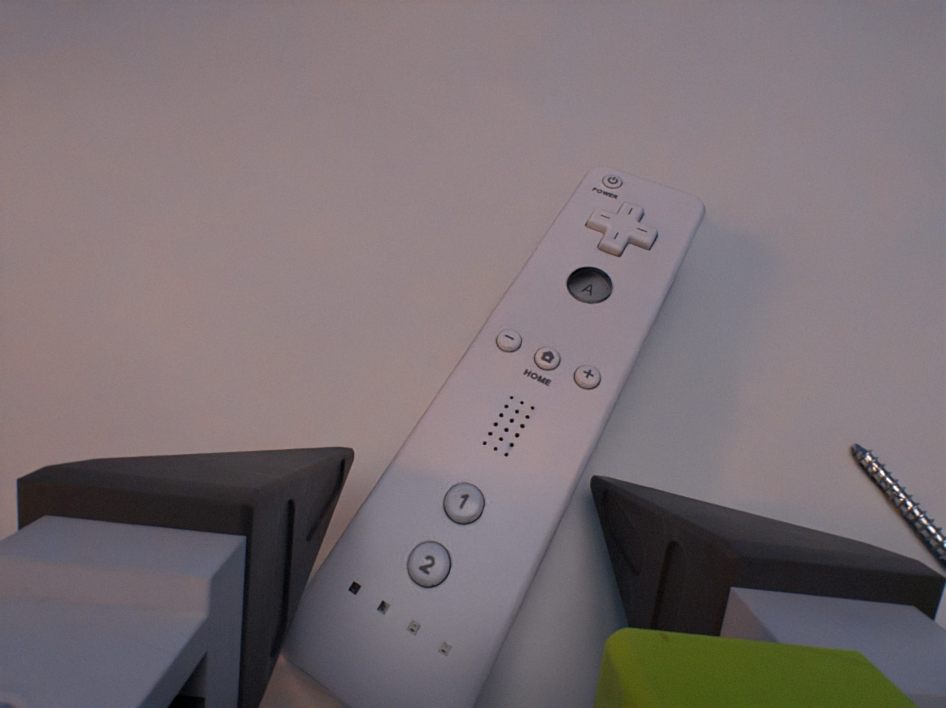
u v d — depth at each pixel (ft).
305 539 0.268
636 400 0.460
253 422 0.455
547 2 0.847
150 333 0.508
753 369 0.475
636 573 0.286
